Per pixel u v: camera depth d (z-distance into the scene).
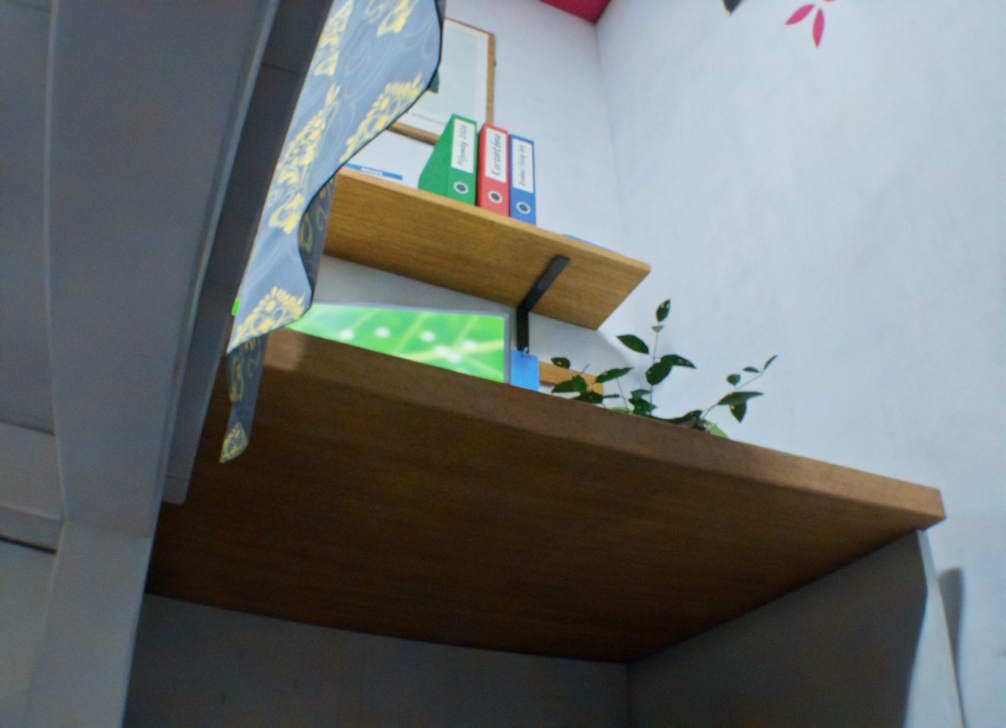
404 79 0.208
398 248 1.400
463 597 0.949
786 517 0.757
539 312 1.545
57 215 0.145
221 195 0.165
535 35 2.092
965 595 0.782
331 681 1.045
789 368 1.171
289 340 0.568
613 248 1.751
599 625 1.048
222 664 0.995
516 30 2.067
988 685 0.716
